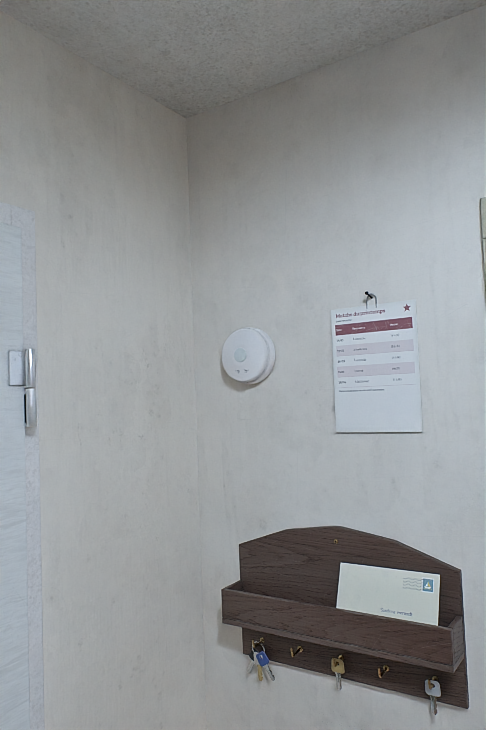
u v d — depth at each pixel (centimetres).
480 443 89.1
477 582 88.8
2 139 86.3
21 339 84.9
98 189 101.2
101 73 103.6
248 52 100.3
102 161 102.4
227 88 111.6
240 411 113.4
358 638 91.3
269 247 110.7
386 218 98.2
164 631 107.8
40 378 89.1
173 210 117.5
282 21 92.4
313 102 106.3
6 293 83.4
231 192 115.8
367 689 97.9
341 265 102.5
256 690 109.8
